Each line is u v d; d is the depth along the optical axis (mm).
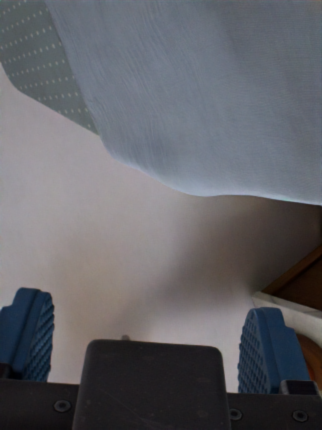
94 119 641
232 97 454
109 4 508
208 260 1153
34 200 892
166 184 595
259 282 1258
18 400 134
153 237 1057
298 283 1225
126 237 1018
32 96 749
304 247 1342
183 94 498
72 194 936
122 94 573
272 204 1253
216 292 1179
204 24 432
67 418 133
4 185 854
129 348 129
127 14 496
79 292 968
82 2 539
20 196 875
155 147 572
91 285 983
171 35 467
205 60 454
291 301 1171
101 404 112
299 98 403
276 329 195
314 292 1177
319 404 157
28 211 887
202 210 1126
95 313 995
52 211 915
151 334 1083
